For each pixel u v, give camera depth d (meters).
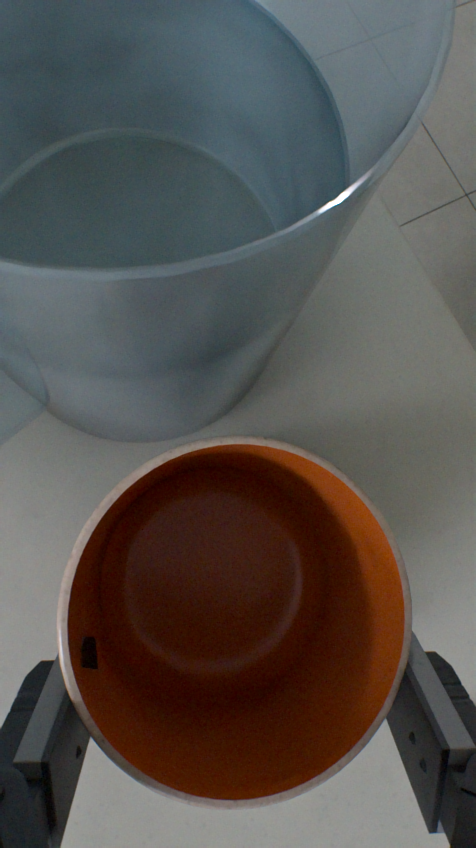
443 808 0.103
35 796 0.094
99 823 0.176
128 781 0.179
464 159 1.109
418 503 0.211
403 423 0.216
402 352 0.221
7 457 0.192
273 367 0.212
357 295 0.223
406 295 0.226
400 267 0.228
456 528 0.211
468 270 1.064
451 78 1.141
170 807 0.180
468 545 0.210
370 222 0.230
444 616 0.204
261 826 0.183
